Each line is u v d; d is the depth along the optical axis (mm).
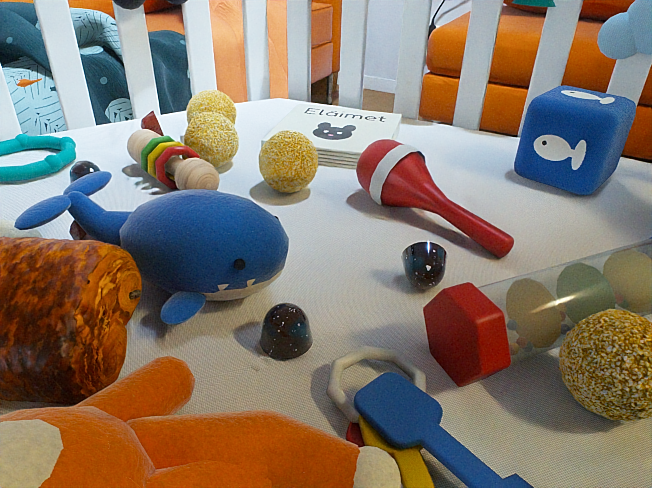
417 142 532
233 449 179
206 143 437
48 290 229
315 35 1741
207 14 608
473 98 595
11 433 143
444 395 247
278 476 180
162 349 269
